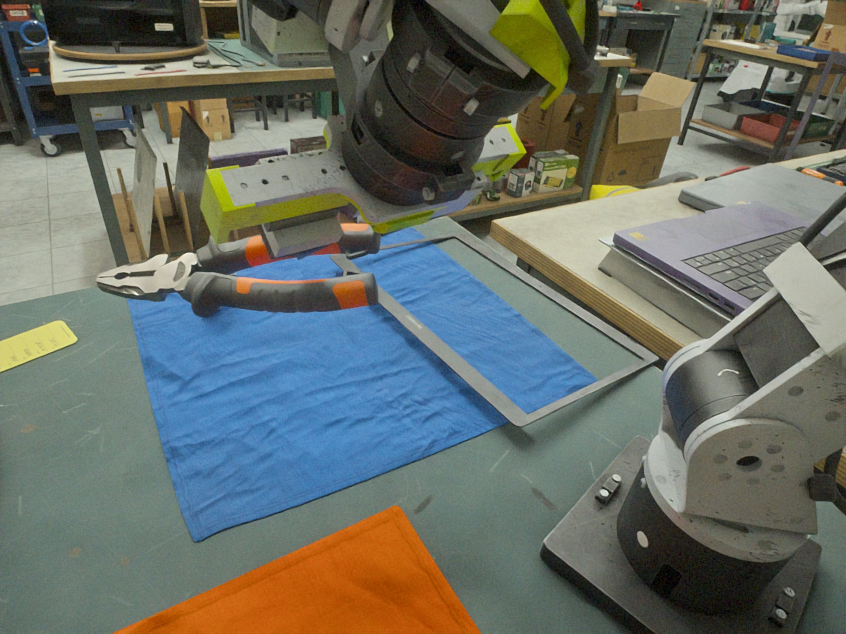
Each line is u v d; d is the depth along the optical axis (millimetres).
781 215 791
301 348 519
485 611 324
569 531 356
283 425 436
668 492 305
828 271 249
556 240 801
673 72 6030
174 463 397
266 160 256
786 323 256
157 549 342
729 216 771
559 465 422
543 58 180
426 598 327
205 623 306
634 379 516
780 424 244
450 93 184
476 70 185
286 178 245
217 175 231
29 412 428
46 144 2940
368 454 417
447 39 182
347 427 439
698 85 3817
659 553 313
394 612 319
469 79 182
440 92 185
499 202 2426
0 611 302
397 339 541
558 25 165
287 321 553
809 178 1067
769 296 271
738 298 578
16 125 3064
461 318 579
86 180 2753
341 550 350
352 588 329
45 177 2754
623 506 357
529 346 546
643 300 676
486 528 372
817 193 994
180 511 366
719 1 5823
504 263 685
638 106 2970
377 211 260
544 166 2478
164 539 348
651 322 636
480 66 185
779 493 266
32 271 2009
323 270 642
